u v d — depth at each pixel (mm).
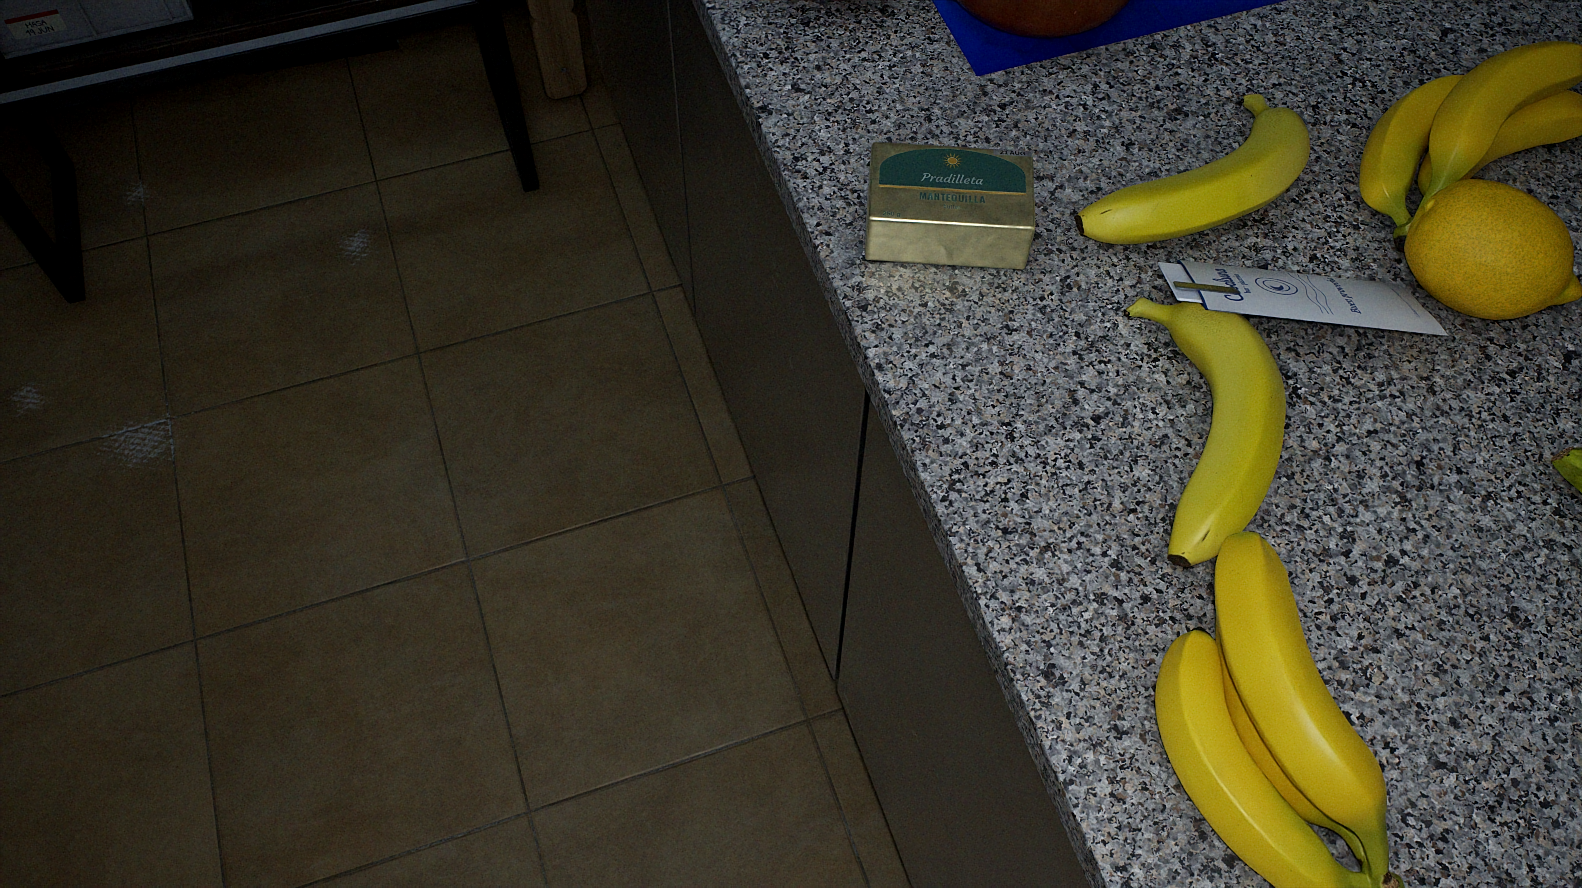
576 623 1613
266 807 1492
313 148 2018
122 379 1793
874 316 789
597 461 1733
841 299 797
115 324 1841
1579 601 696
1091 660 676
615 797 1502
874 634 1127
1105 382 766
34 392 1781
